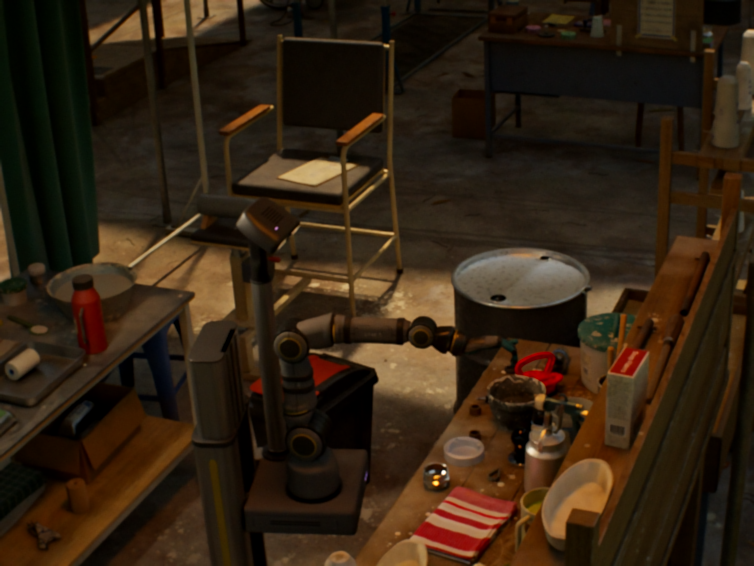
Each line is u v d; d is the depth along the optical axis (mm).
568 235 6386
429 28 10439
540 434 2849
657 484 2417
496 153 7553
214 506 3078
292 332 2939
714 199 4313
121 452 4236
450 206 6812
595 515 1857
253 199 4996
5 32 4689
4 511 3821
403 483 4460
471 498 2875
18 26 4825
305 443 3042
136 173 7550
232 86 9158
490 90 7311
